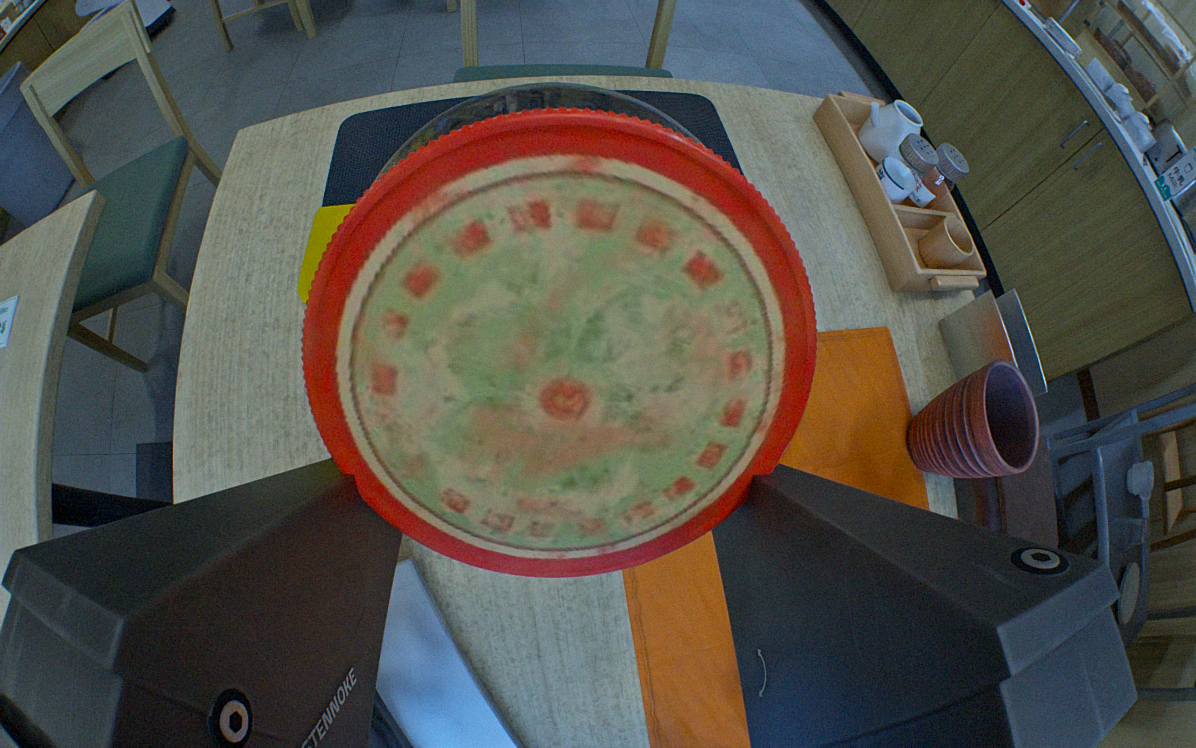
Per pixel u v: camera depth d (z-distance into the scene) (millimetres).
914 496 313
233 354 290
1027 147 960
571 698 250
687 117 398
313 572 57
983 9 884
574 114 56
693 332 71
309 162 347
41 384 247
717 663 264
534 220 62
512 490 80
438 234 61
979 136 1160
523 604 267
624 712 249
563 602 270
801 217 380
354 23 1421
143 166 643
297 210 332
